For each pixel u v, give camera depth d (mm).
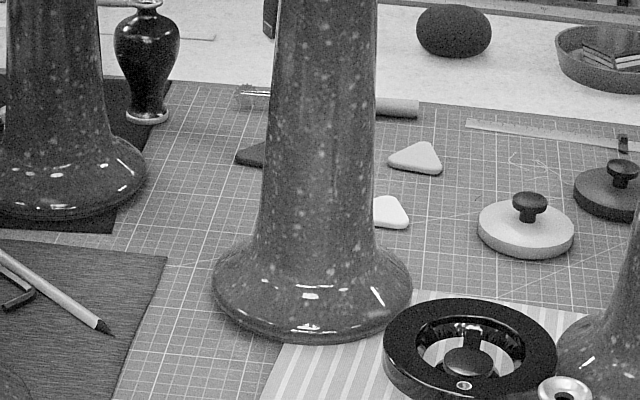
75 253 895
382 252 872
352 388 799
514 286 908
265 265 833
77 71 897
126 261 892
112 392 778
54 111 905
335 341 825
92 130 929
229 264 859
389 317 841
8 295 849
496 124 1108
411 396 749
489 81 1190
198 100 1106
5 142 934
